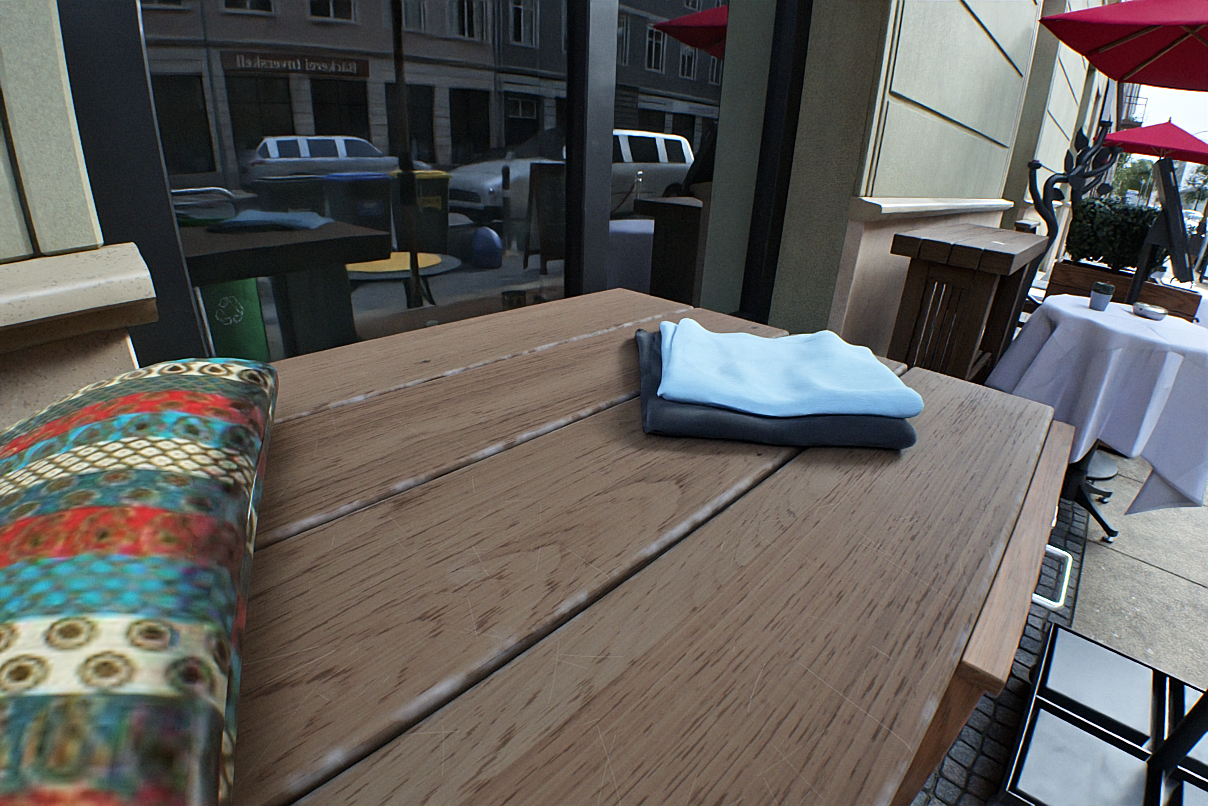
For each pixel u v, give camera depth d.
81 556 0.142
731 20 1.571
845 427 0.349
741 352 0.461
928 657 0.202
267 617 0.210
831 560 0.255
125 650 0.122
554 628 0.222
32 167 0.359
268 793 0.148
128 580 0.141
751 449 0.352
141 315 0.412
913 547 0.264
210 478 0.200
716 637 0.212
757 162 1.664
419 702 0.182
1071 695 1.003
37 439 0.212
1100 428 1.569
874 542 0.268
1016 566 0.783
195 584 0.152
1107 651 1.101
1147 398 1.400
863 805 0.151
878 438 0.347
